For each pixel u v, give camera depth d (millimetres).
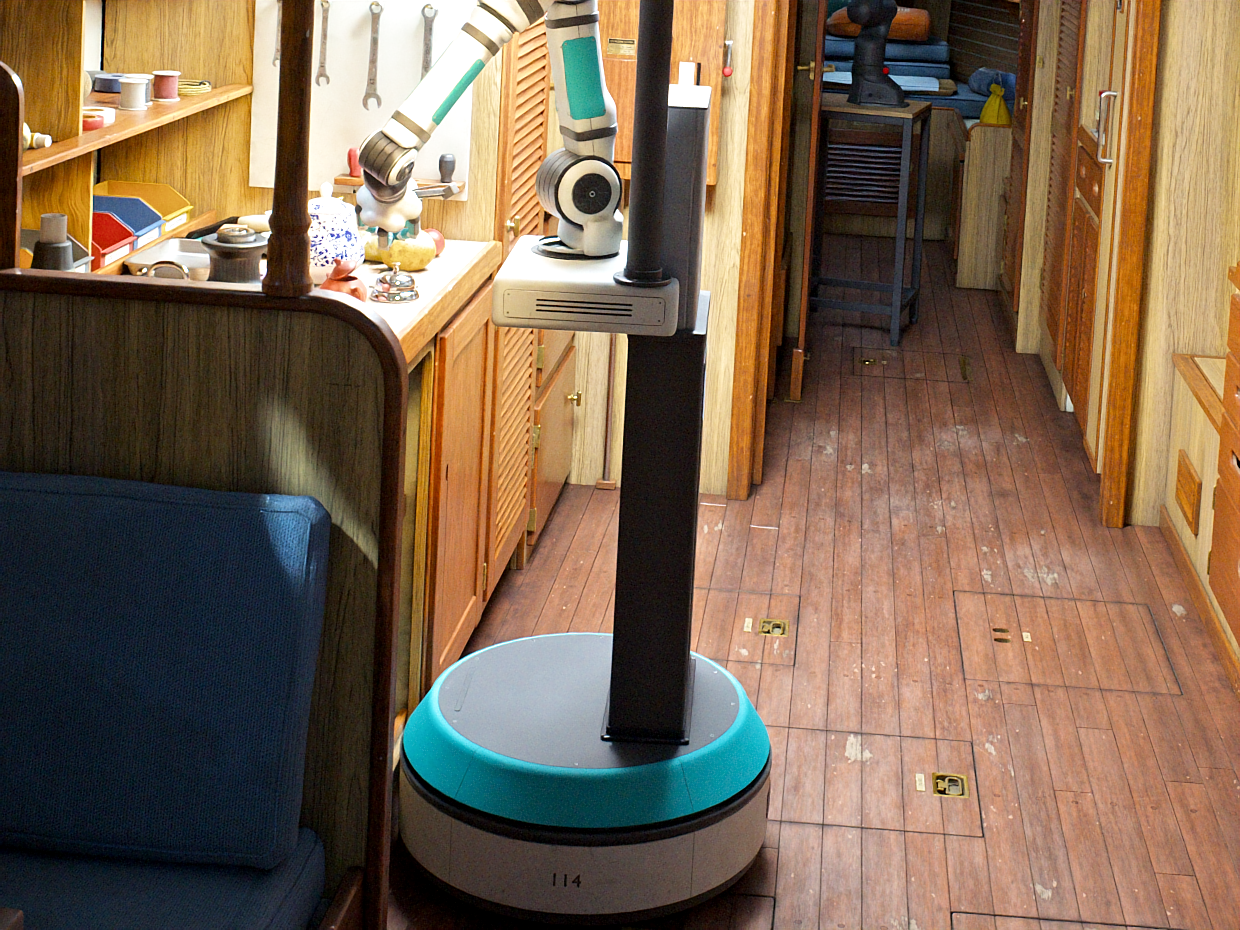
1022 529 4765
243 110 3685
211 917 1992
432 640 3251
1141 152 4746
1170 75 4764
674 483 2921
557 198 2970
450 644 3410
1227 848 3228
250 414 2196
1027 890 3055
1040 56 6459
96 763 2072
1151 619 4225
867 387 5997
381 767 2207
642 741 2940
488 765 2865
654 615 2936
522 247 3042
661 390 2910
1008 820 3281
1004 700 3763
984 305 7242
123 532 2126
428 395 3191
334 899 2151
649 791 2846
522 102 3819
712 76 4691
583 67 2980
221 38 3677
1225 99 4761
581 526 4605
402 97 3658
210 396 2197
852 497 4935
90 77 3582
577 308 2828
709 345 4871
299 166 2168
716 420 4884
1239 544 3873
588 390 4896
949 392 5997
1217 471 4136
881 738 3567
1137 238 4761
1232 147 4768
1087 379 5131
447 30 3644
